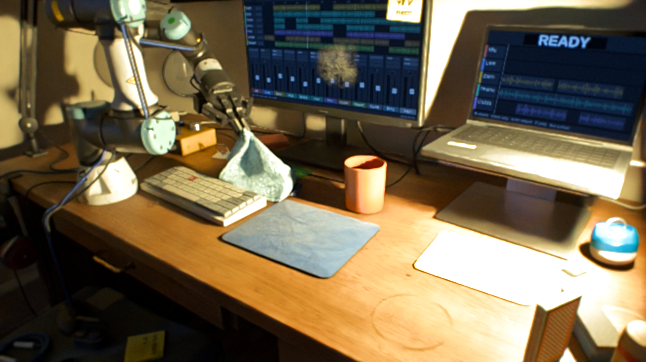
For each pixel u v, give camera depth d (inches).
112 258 33.25
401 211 33.02
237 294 23.82
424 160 43.46
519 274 24.93
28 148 59.18
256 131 53.75
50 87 59.90
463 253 27.16
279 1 41.68
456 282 24.46
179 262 26.86
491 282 24.28
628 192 34.91
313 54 41.45
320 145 47.09
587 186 24.14
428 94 42.45
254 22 44.41
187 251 28.06
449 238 28.93
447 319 21.66
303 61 42.43
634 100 28.80
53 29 58.52
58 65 60.15
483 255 26.90
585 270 25.29
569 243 27.76
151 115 31.33
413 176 39.60
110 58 29.87
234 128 36.45
